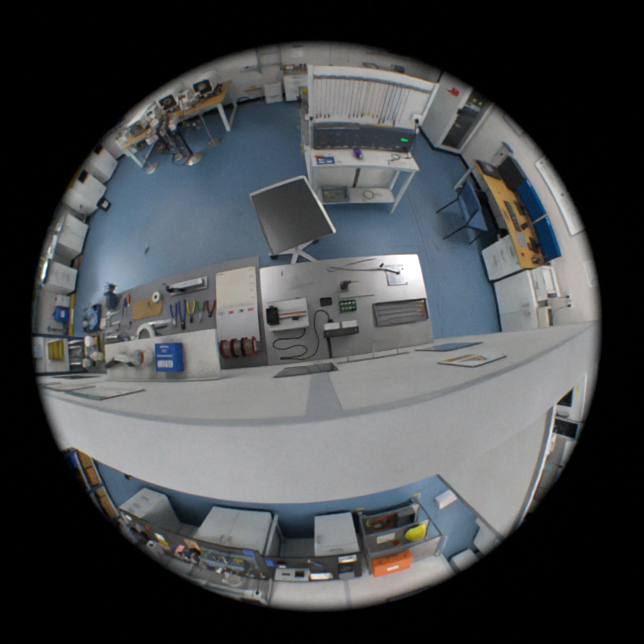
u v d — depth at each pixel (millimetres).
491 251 2064
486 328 2262
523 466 409
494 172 1650
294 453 233
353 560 1170
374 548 1517
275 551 1587
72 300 2197
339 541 1451
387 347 1391
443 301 2287
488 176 1687
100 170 2064
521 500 343
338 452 233
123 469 221
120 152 2443
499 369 289
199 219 2373
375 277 1432
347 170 1963
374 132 1287
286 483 228
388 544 1521
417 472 229
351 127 1241
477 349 595
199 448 231
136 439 229
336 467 231
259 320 1403
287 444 234
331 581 1131
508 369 252
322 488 228
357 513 1997
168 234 2359
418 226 2373
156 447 229
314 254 2324
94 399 325
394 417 237
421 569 1020
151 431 231
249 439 234
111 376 789
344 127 1242
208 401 398
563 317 1383
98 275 2316
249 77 1988
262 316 1405
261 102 2671
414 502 1917
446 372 388
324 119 1186
